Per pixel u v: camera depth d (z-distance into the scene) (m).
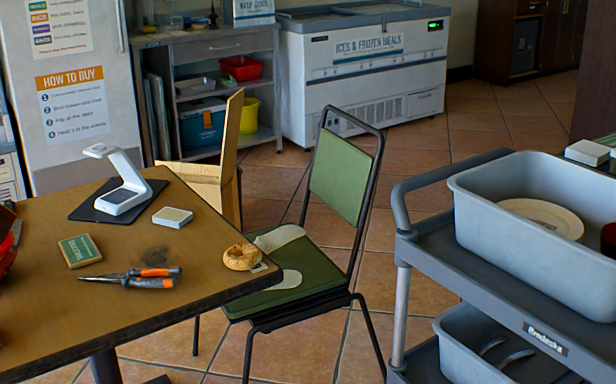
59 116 2.753
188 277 1.223
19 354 0.992
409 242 1.075
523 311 0.874
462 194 1.028
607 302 0.844
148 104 3.127
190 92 3.319
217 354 2.032
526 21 5.124
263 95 4.017
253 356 2.021
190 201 1.558
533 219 1.117
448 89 5.166
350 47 3.654
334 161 1.768
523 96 4.957
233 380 1.911
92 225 1.440
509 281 0.990
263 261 1.278
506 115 4.468
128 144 3.017
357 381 1.899
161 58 3.253
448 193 3.202
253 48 3.405
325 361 1.992
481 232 1.034
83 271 1.245
